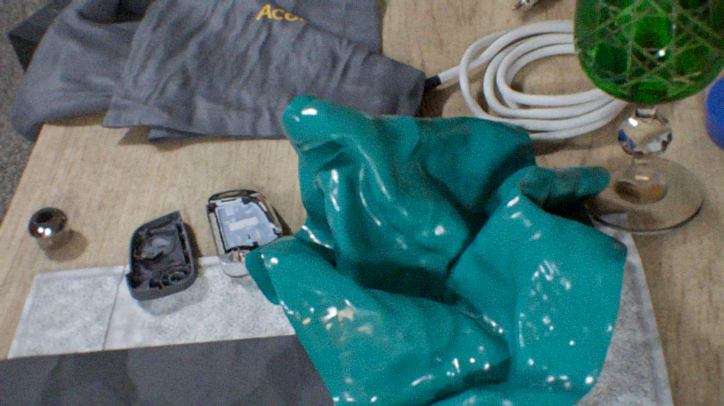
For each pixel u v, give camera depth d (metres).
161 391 0.569
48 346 0.604
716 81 0.685
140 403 0.565
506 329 0.553
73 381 0.583
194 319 0.602
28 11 2.565
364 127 0.567
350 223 0.568
